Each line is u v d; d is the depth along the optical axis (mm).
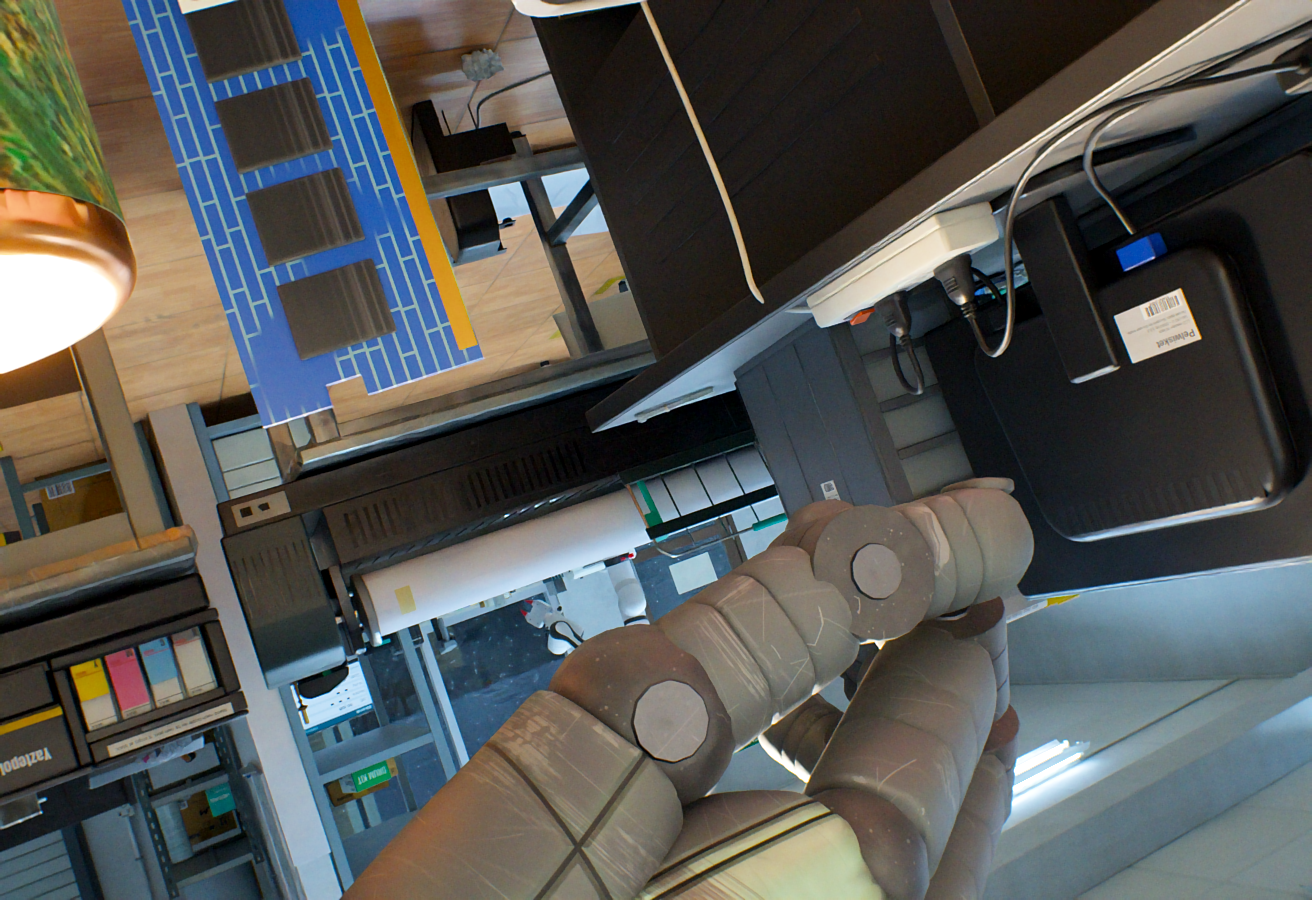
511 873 154
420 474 1962
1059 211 989
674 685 172
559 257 2579
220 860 5709
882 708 193
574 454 2045
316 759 4541
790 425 1429
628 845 160
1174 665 7294
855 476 1314
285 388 168
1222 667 6966
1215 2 675
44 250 191
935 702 194
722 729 175
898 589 191
